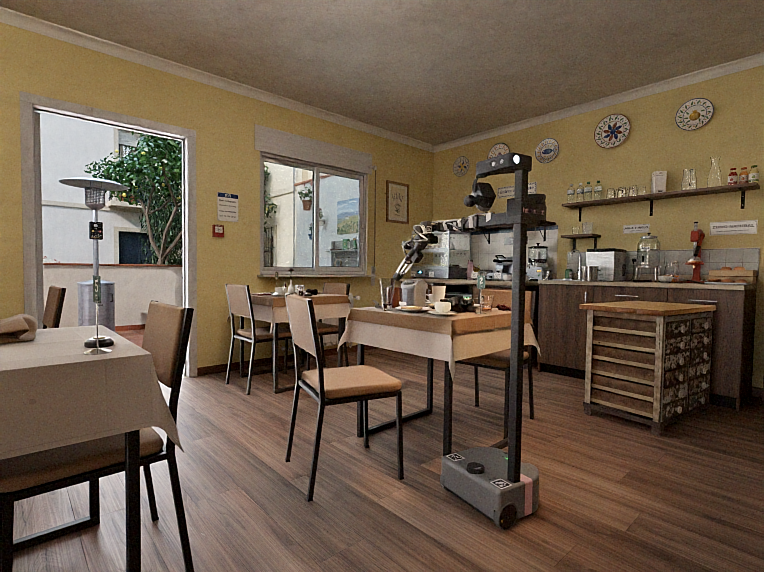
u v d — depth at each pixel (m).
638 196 3.733
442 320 1.913
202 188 3.731
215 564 1.367
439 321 1.926
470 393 3.322
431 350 1.962
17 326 1.201
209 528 1.556
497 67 3.505
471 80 3.749
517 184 1.572
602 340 2.798
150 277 6.637
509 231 4.931
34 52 2.932
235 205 3.933
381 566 1.367
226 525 1.576
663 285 3.237
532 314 2.710
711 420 2.772
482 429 2.566
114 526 1.561
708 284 3.066
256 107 4.040
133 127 3.393
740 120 3.373
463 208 5.427
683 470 2.060
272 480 1.916
